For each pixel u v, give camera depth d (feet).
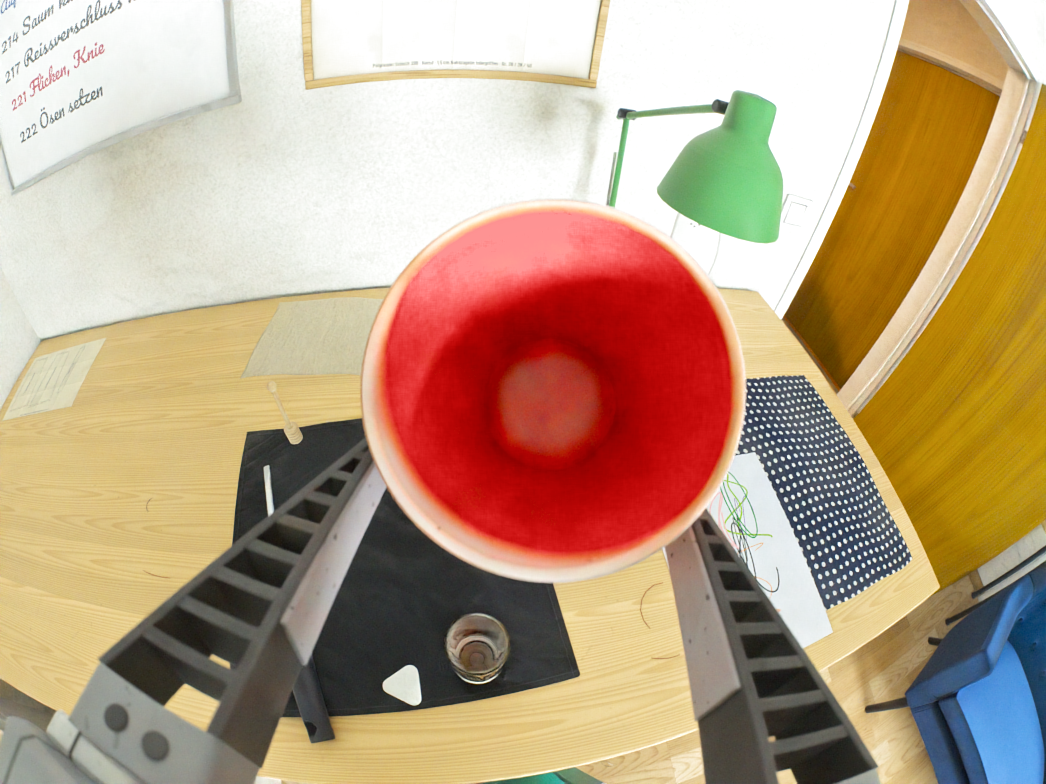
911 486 4.017
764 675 0.185
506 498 0.399
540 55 1.641
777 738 0.182
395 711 1.086
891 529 1.673
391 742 1.015
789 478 1.858
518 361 0.588
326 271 2.390
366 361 0.274
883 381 4.680
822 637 1.314
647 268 0.306
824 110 1.914
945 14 2.158
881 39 1.421
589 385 0.586
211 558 1.307
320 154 1.838
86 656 0.851
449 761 1.000
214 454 1.614
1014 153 1.845
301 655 0.185
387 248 2.370
